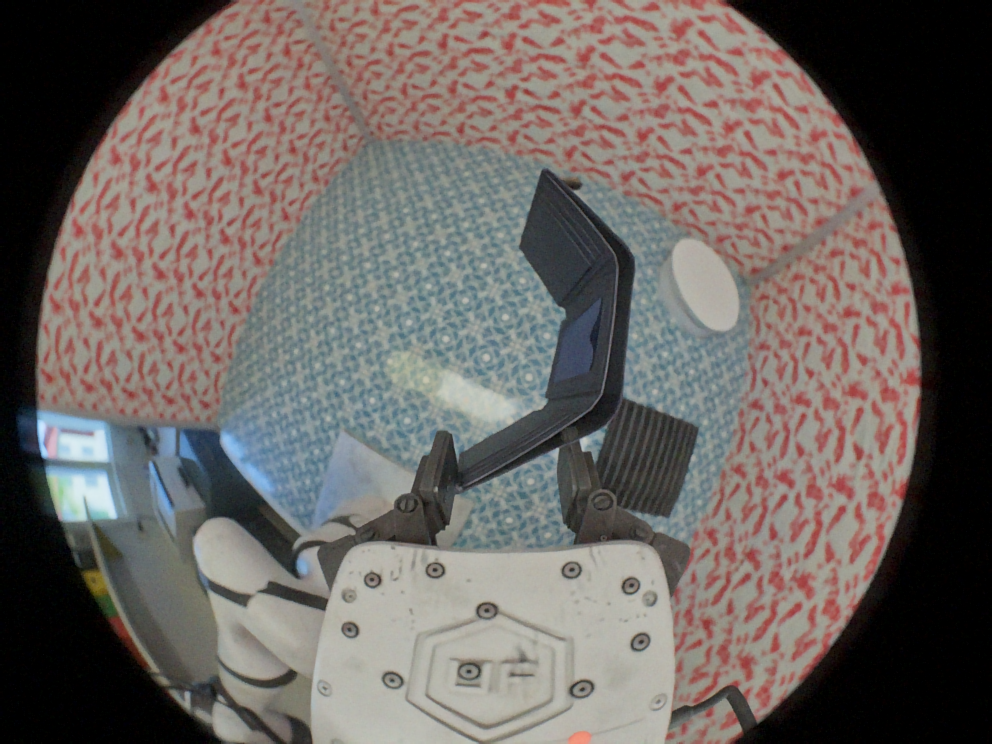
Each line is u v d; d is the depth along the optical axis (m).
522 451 0.124
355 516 0.392
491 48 0.253
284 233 0.616
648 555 0.056
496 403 0.517
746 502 0.306
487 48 0.255
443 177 0.606
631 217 0.544
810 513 0.121
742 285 0.489
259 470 0.548
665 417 0.468
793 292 0.280
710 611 0.217
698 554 0.367
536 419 0.174
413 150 0.640
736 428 0.443
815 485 0.134
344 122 0.525
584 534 0.081
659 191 0.468
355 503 0.462
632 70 0.190
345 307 0.575
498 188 0.585
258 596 0.132
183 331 0.386
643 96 0.239
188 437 0.719
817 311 0.196
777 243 0.291
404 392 0.535
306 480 0.531
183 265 0.315
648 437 0.467
